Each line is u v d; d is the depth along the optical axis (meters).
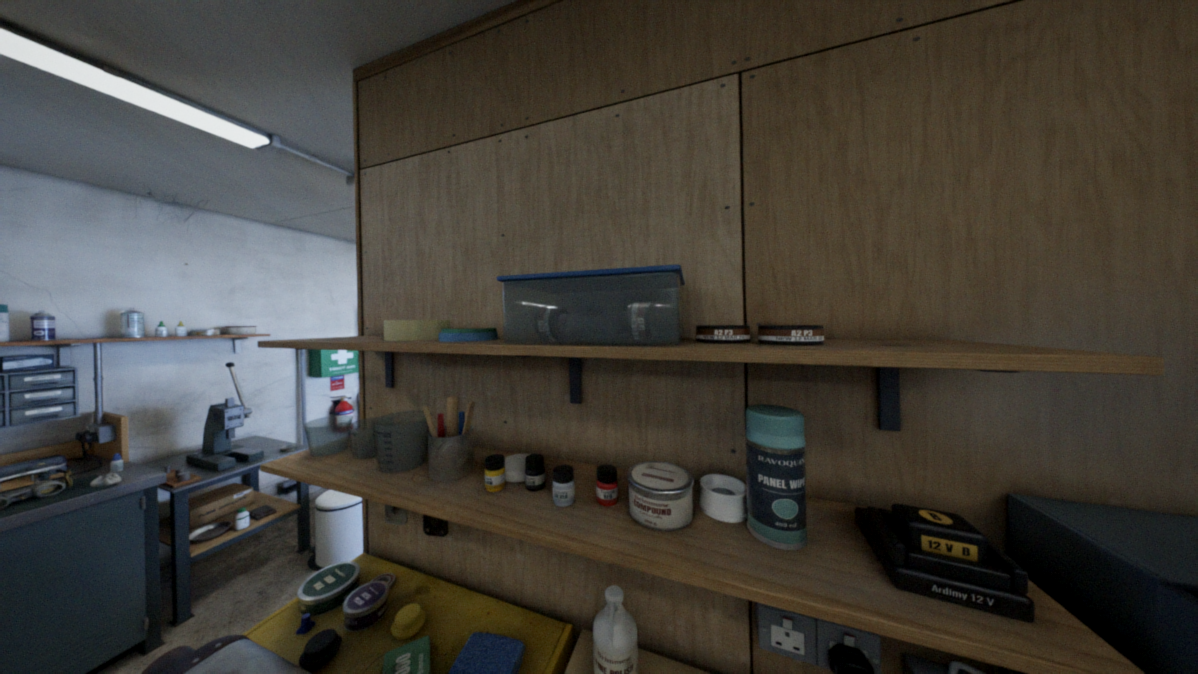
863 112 0.459
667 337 0.557
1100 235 0.381
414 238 0.760
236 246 1.927
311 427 2.272
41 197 1.363
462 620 0.620
